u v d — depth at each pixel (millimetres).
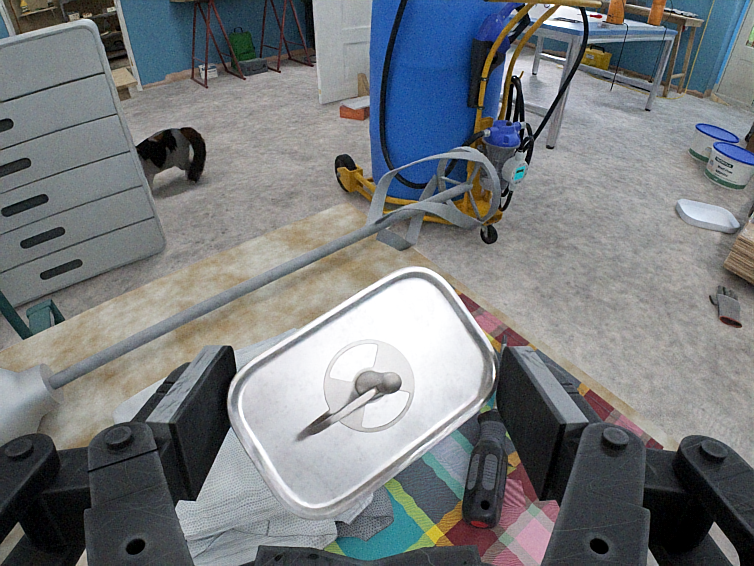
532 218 1746
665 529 65
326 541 290
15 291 1262
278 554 50
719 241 1646
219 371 99
